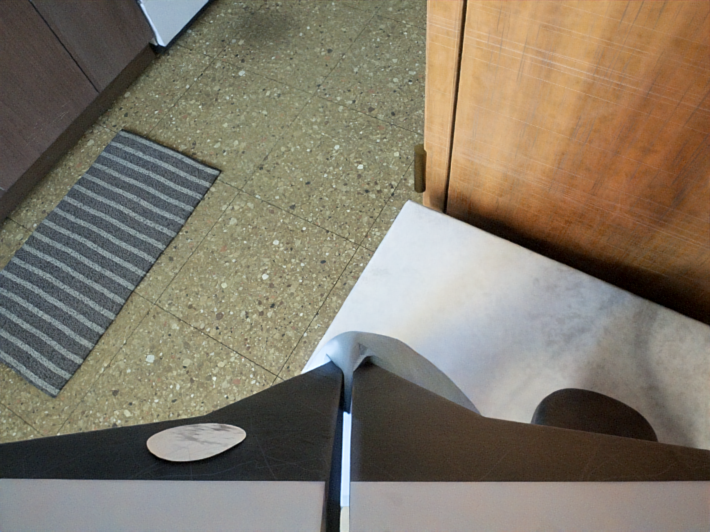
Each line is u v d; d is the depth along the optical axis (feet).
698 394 0.874
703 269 0.915
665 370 0.897
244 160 4.972
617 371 0.905
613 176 0.842
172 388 4.055
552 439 0.182
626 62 0.663
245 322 4.234
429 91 0.905
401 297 1.009
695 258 0.902
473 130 0.926
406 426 0.197
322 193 4.708
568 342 0.936
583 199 0.927
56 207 4.933
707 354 0.901
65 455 0.167
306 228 4.564
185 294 4.406
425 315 0.988
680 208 0.824
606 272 1.079
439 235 1.060
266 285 4.361
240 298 4.334
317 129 5.043
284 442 0.178
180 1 5.460
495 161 0.966
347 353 0.314
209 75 5.531
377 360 0.342
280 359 4.065
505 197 1.044
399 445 0.175
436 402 0.233
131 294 4.462
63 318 4.412
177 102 5.407
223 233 4.634
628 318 0.944
